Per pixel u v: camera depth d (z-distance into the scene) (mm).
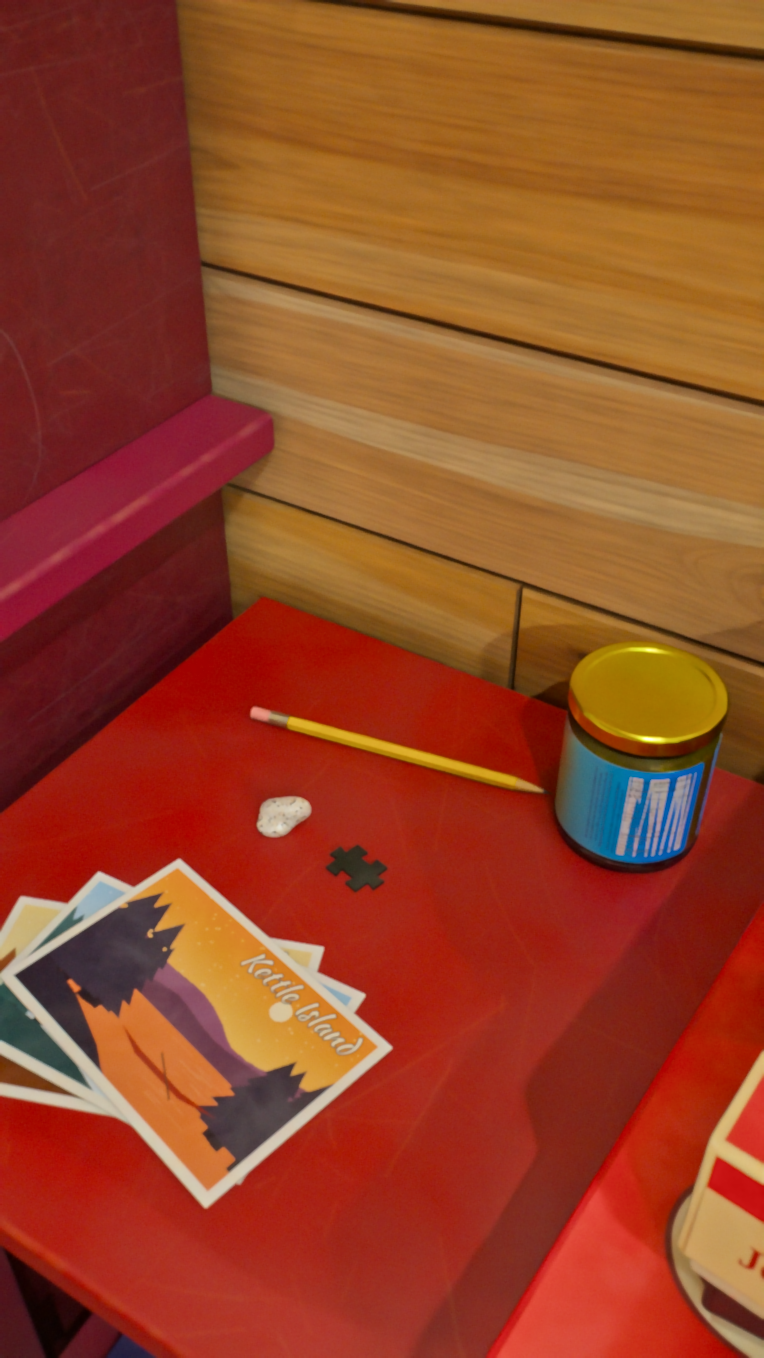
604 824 585
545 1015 539
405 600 739
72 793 645
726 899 591
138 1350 849
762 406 556
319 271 640
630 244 543
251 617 767
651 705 564
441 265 599
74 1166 484
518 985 551
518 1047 526
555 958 563
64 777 654
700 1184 308
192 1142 488
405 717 693
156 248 638
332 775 656
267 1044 522
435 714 695
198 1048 521
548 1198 474
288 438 718
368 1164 484
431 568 713
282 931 574
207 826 626
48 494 630
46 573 582
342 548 743
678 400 572
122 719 691
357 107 578
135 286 634
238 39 592
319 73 579
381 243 611
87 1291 449
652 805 570
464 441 651
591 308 570
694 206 519
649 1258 386
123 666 736
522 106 535
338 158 598
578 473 624
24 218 556
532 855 612
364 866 603
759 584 603
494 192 564
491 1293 446
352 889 592
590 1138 494
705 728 550
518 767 662
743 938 485
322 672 724
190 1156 483
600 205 541
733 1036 449
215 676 721
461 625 725
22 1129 496
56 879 598
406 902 588
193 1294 446
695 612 632
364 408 675
